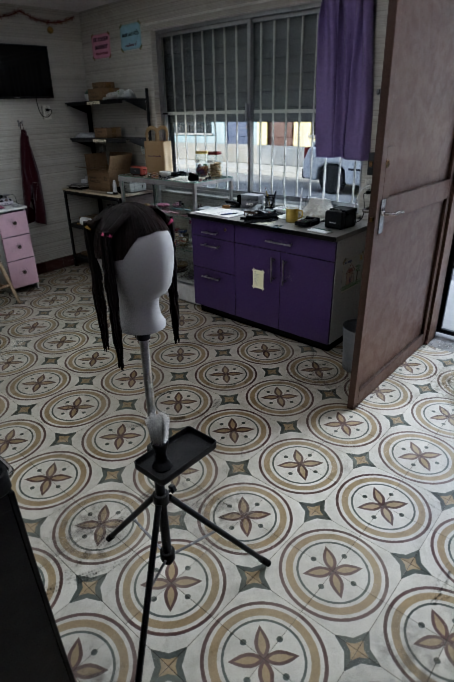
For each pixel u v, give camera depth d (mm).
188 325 3537
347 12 2694
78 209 4879
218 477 2065
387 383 2743
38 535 1784
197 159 3705
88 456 2203
